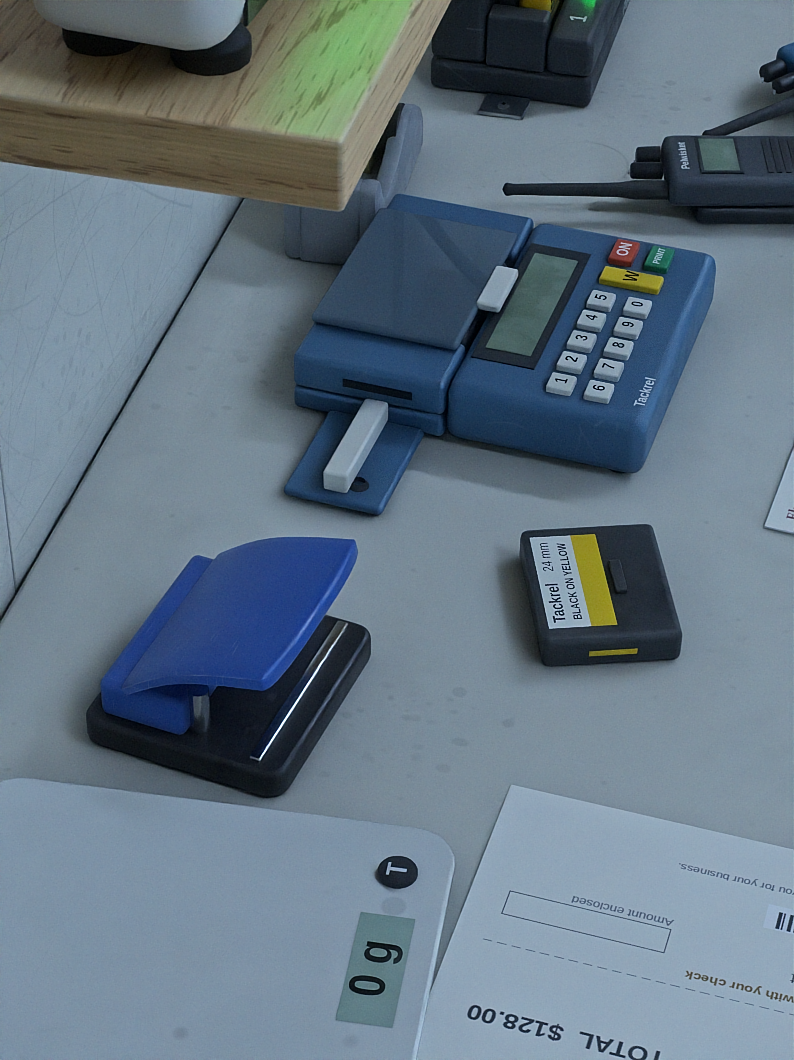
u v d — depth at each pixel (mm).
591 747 1168
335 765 1156
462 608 1243
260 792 1137
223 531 1288
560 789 1146
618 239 1429
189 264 1462
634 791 1145
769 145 1532
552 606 1216
